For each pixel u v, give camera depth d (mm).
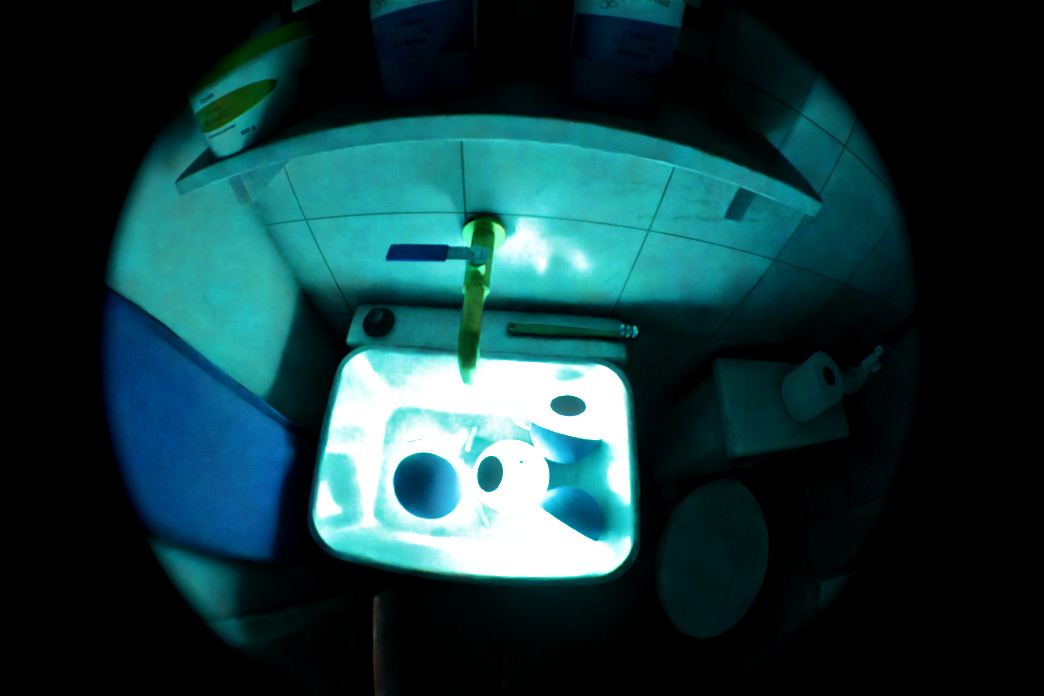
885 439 429
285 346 412
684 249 356
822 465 677
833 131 164
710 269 379
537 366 444
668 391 717
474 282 303
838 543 491
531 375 459
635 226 337
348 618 648
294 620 306
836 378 412
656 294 433
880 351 321
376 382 475
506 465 399
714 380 553
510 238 366
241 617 202
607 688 705
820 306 405
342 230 352
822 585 413
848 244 281
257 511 264
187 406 176
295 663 338
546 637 840
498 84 179
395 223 348
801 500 732
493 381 471
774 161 167
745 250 340
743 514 684
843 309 399
